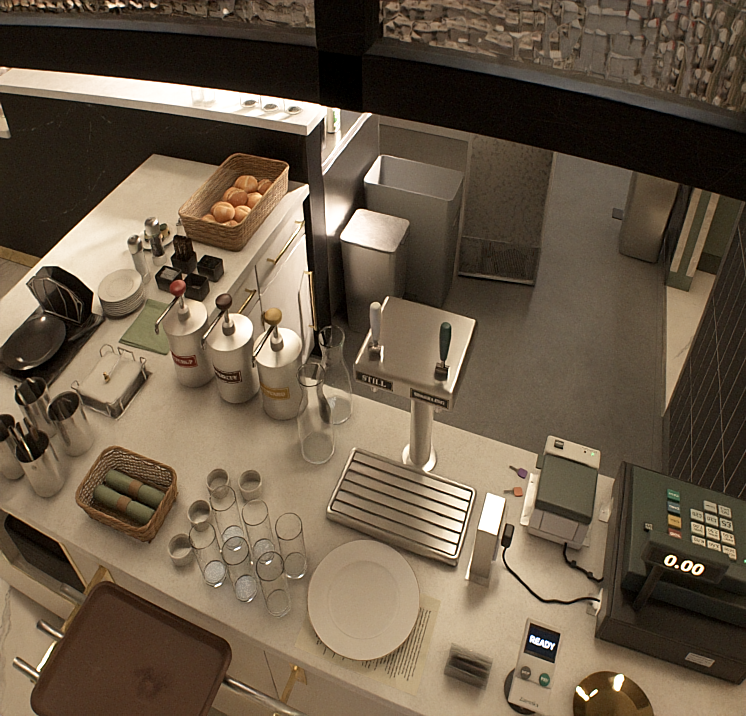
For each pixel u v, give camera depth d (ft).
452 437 5.643
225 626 4.536
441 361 4.055
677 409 8.781
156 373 6.209
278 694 5.289
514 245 11.377
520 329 11.045
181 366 5.904
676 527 4.379
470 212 11.102
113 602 4.824
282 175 8.015
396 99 1.600
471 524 5.053
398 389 4.167
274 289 8.386
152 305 6.852
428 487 5.280
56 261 7.525
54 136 9.914
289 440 5.642
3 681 6.989
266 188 8.160
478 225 11.230
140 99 8.706
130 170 9.702
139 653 4.554
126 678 4.422
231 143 8.626
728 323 6.969
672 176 1.424
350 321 10.950
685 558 3.625
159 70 1.825
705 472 6.723
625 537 4.517
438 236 10.469
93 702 4.291
